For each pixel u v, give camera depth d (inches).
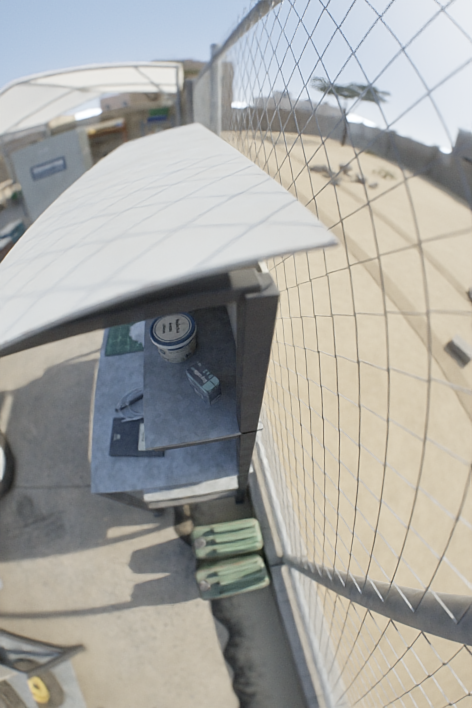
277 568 41.93
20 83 49.58
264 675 32.14
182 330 23.12
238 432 20.77
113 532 52.79
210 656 35.31
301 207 8.75
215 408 21.99
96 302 6.91
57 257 9.62
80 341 89.88
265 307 10.41
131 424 36.47
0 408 69.57
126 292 6.95
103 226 10.55
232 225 8.36
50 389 76.45
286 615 35.60
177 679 30.04
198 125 38.80
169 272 7.14
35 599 36.10
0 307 8.27
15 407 70.70
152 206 10.84
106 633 35.42
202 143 21.21
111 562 47.87
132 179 15.68
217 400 22.35
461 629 4.45
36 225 14.85
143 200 11.73
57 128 193.51
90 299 7.04
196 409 21.85
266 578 38.32
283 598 37.94
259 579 38.08
